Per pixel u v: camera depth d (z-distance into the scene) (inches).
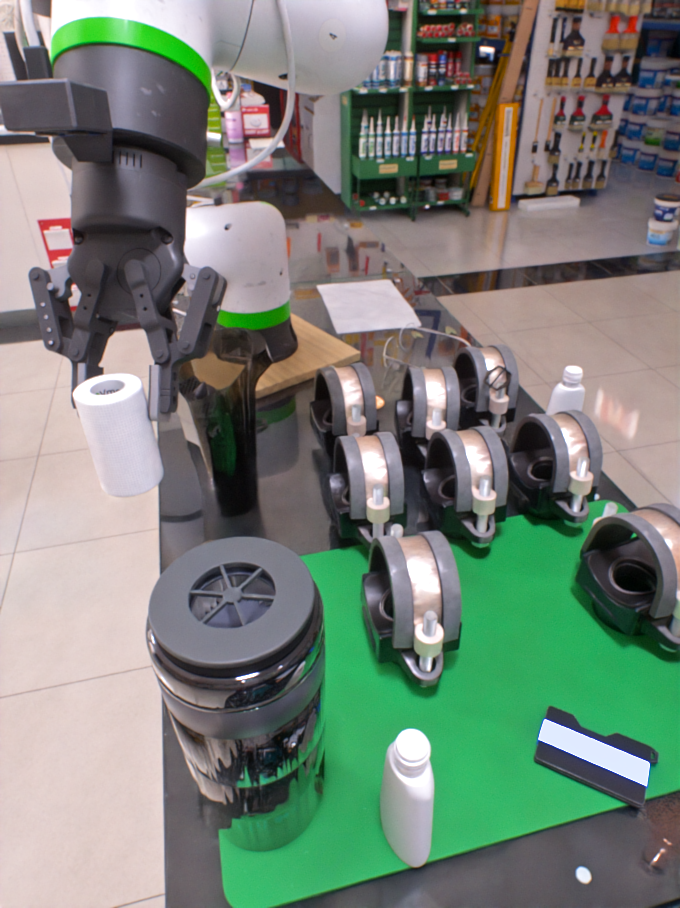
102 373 17.55
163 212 16.04
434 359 46.05
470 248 189.82
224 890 18.25
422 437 33.68
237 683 13.49
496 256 183.71
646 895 18.50
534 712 22.68
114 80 14.91
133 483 16.93
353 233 70.99
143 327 16.30
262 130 117.68
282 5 16.57
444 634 22.05
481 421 35.63
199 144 16.46
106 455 16.34
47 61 13.20
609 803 20.09
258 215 39.08
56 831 57.60
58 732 65.41
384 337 49.13
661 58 269.80
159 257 16.39
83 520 92.14
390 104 208.76
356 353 44.65
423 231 204.18
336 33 17.59
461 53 200.03
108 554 86.41
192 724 14.63
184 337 16.29
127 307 16.55
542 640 25.21
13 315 146.27
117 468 16.55
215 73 183.47
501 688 23.48
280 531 31.34
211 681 13.49
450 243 193.90
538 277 169.60
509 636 25.38
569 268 174.93
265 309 41.43
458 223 210.95
